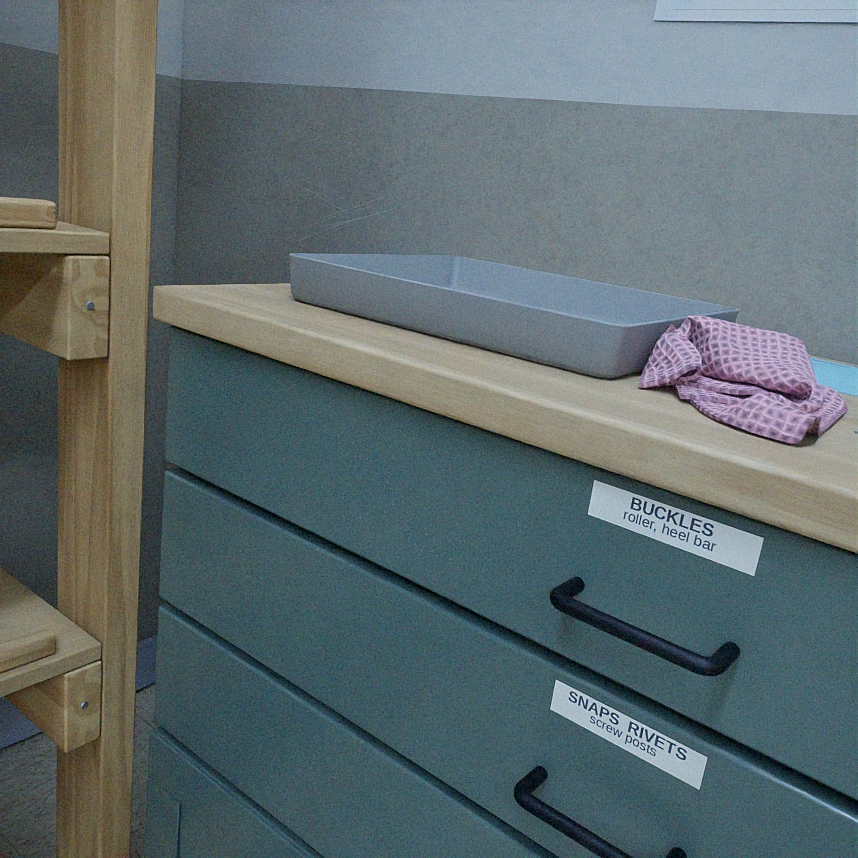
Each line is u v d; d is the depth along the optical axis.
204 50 1.336
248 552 0.723
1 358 1.279
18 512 1.368
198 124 1.371
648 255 0.930
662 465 0.463
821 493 0.413
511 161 1.020
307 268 0.722
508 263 1.044
